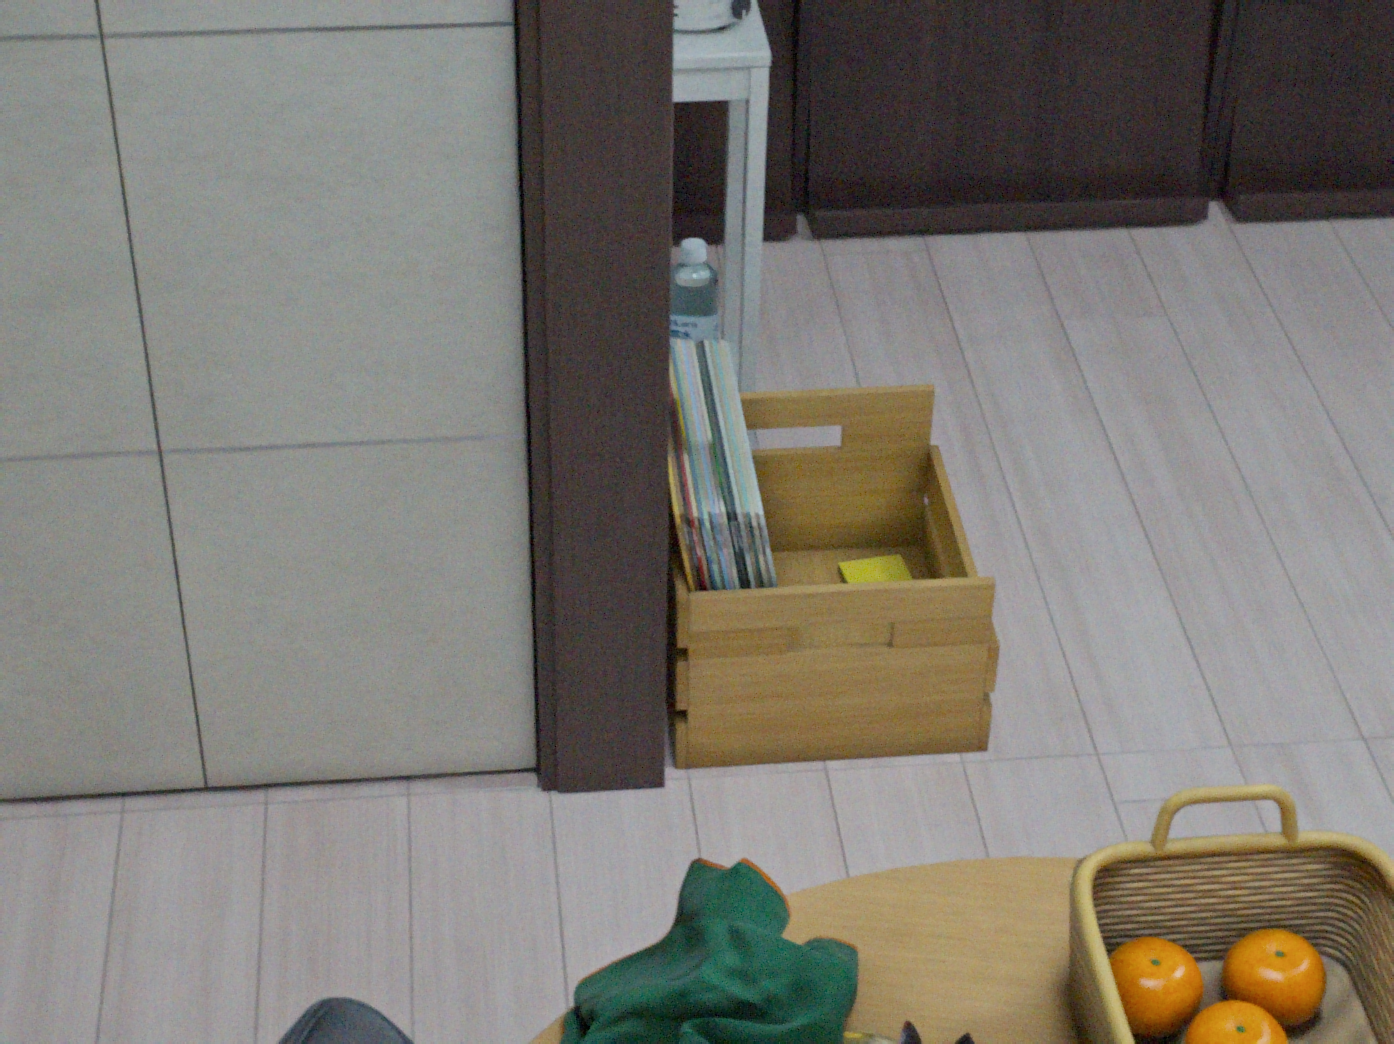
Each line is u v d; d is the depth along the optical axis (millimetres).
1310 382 3304
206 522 2432
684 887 1500
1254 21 3533
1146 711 2781
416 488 2434
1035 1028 1471
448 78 2173
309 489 2422
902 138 3556
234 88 2158
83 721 2568
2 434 2347
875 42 3488
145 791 2652
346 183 2225
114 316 2282
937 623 2605
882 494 2941
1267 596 2946
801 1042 1386
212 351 2316
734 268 3105
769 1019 1397
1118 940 1487
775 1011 1396
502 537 2481
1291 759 2724
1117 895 1468
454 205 2249
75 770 2607
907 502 2952
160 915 2511
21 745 2579
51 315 2275
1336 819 2651
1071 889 1432
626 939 2496
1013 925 1535
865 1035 1435
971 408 3242
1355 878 1474
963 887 1560
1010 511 3068
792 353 3336
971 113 3550
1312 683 2824
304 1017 1287
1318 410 3252
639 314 2304
